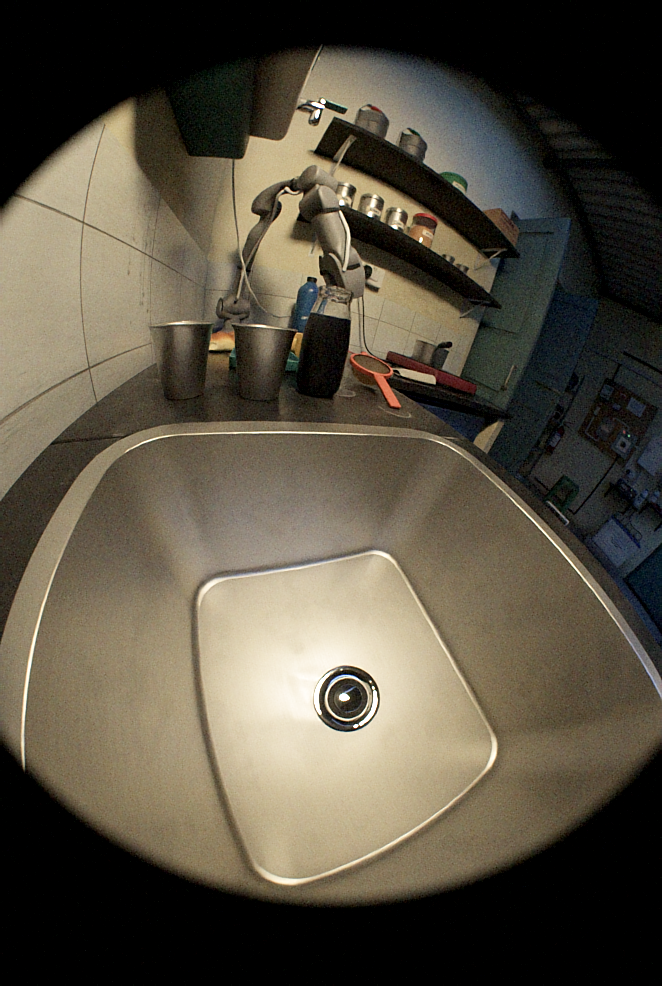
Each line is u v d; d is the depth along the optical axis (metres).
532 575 0.149
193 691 0.128
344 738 0.133
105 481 0.094
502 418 0.939
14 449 0.057
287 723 0.138
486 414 1.002
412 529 0.301
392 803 0.075
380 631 0.238
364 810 0.069
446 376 0.725
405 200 0.521
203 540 0.206
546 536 0.141
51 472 0.078
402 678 0.191
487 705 0.150
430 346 0.800
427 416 0.327
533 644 0.131
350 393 0.323
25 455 0.068
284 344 0.195
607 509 1.523
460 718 0.149
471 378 1.234
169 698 0.091
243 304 0.595
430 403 0.742
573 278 0.905
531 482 2.572
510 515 0.176
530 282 0.697
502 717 0.128
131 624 0.088
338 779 0.097
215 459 0.165
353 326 0.877
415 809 0.066
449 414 0.790
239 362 0.198
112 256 0.106
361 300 0.806
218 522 0.202
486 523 0.201
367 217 0.453
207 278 0.557
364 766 0.109
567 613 0.110
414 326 0.957
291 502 0.222
